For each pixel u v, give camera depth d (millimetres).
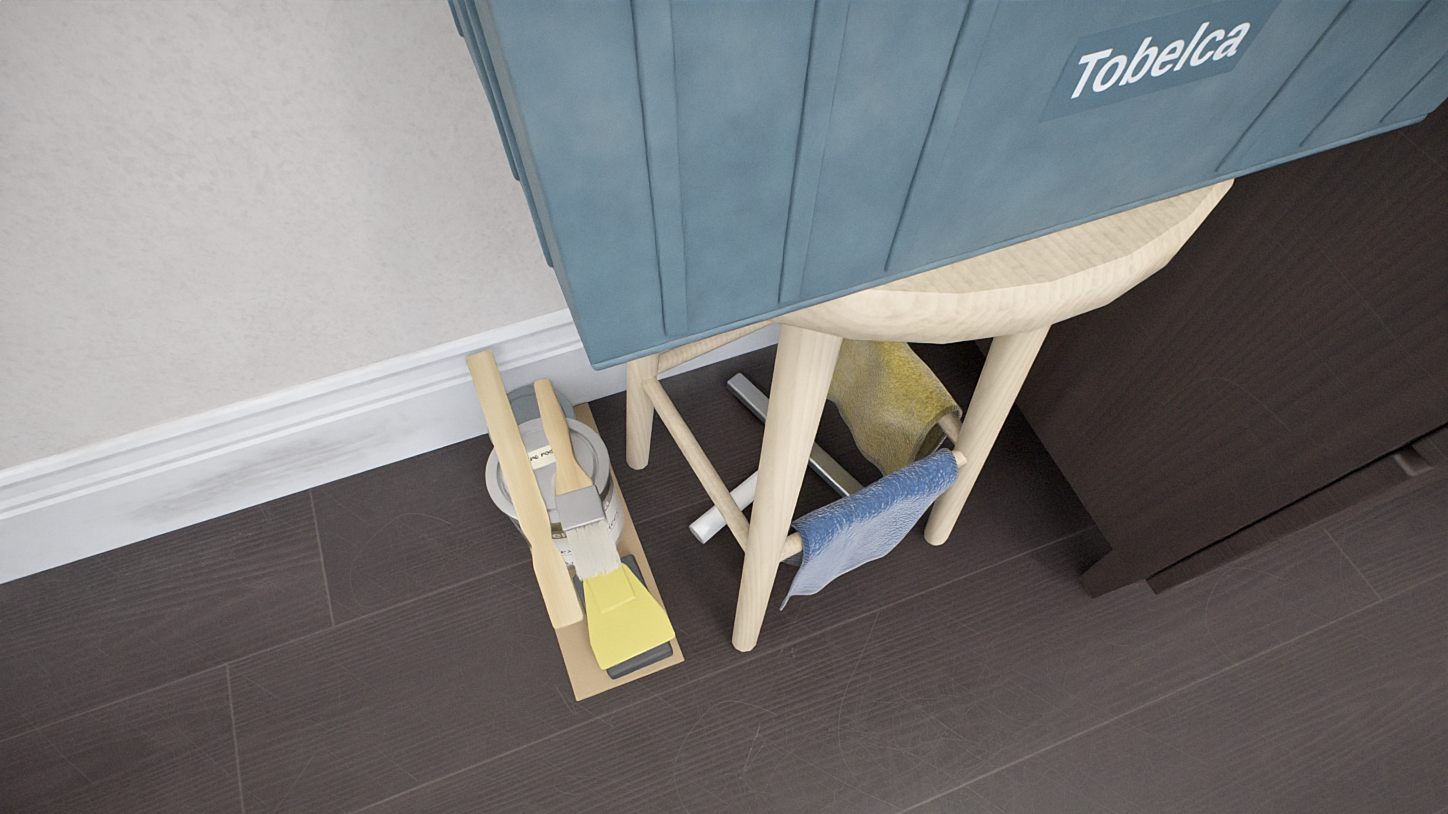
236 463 630
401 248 510
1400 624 661
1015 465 725
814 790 593
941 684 631
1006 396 446
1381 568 684
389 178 459
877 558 642
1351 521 704
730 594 663
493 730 609
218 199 430
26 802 580
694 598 661
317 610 651
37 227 406
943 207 197
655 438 732
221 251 461
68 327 468
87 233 420
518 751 603
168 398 552
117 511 628
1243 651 648
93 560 667
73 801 581
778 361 309
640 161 146
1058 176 204
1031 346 400
